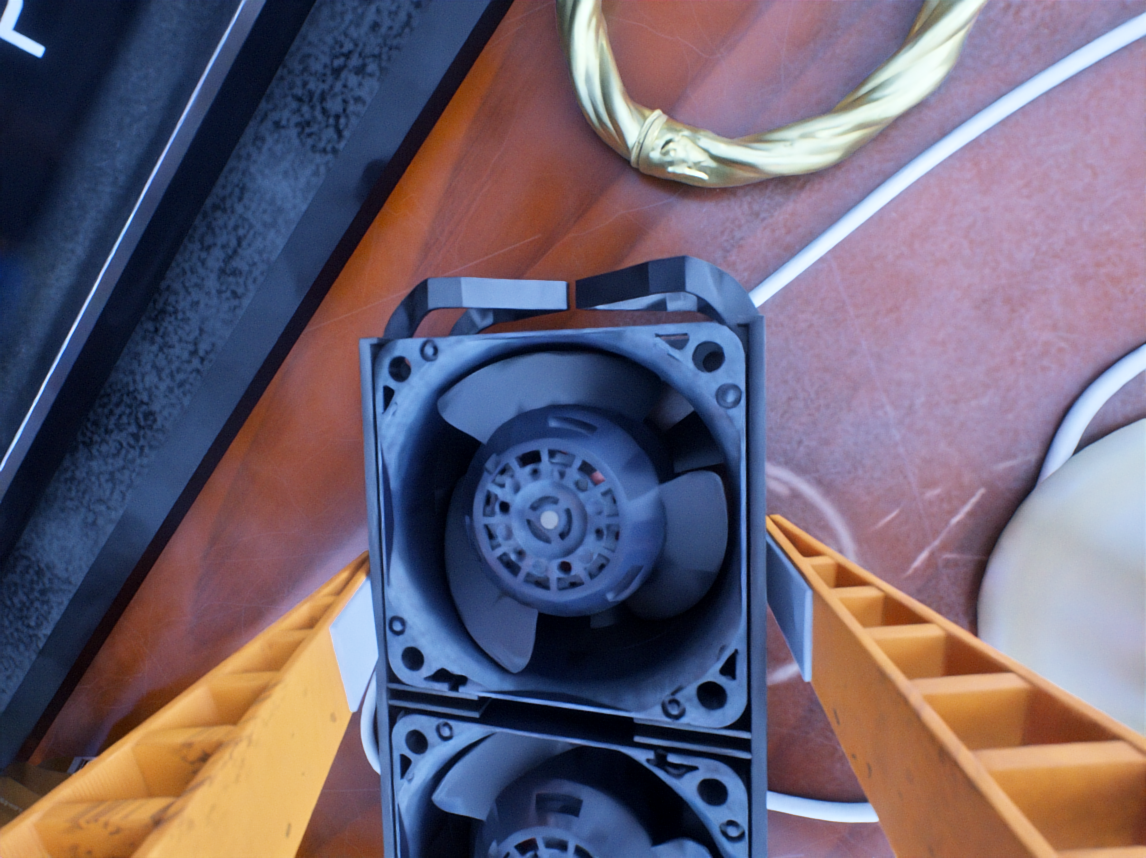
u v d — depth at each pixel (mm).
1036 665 102
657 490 95
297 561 160
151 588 176
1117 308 104
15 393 132
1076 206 105
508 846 102
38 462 146
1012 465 110
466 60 133
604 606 98
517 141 134
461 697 102
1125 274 104
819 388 119
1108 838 54
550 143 131
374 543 104
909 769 62
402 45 127
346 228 140
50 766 173
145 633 178
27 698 181
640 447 96
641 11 124
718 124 121
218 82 117
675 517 95
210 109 120
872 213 112
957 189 110
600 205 129
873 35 112
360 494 152
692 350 86
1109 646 92
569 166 131
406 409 101
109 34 102
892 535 117
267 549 162
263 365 151
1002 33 106
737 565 89
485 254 138
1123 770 52
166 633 176
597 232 130
